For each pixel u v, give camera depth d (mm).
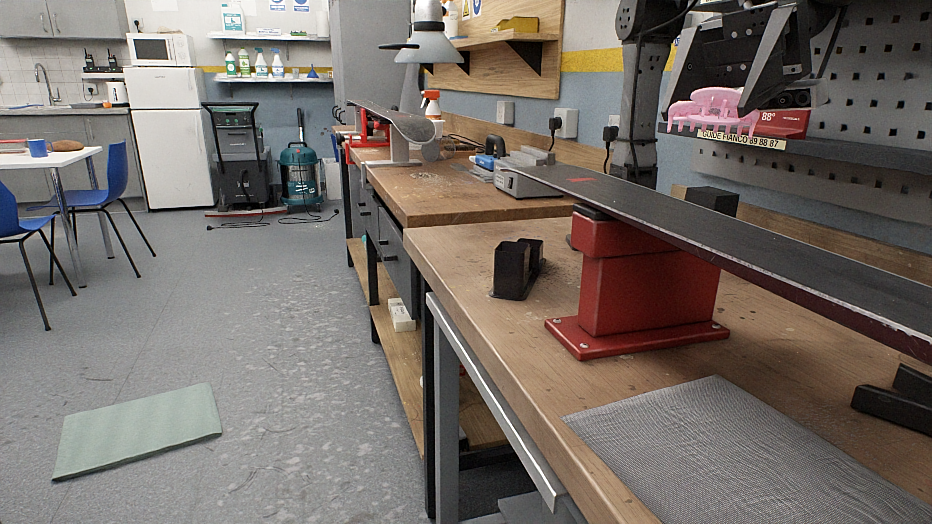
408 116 1742
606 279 586
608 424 476
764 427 473
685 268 613
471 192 1423
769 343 626
